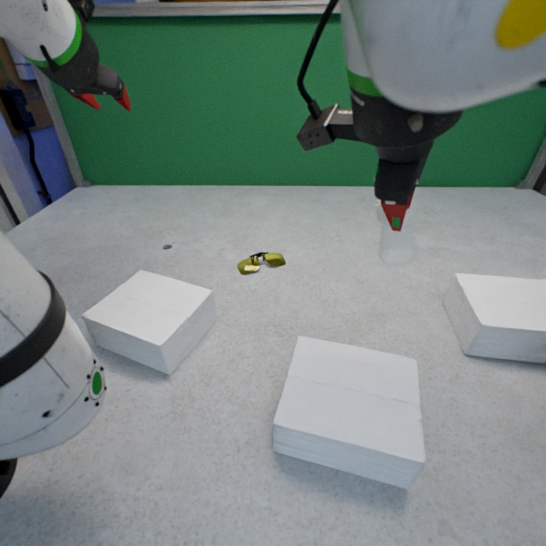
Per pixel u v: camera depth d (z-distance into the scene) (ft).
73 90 1.953
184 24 3.459
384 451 1.213
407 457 1.194
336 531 1.219
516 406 1.641
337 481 1.363
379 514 1.262
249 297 2.416
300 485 1.352
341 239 3.149
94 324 1.867
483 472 1.385
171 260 2.864
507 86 0.453
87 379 0.988
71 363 0.905
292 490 1.337
